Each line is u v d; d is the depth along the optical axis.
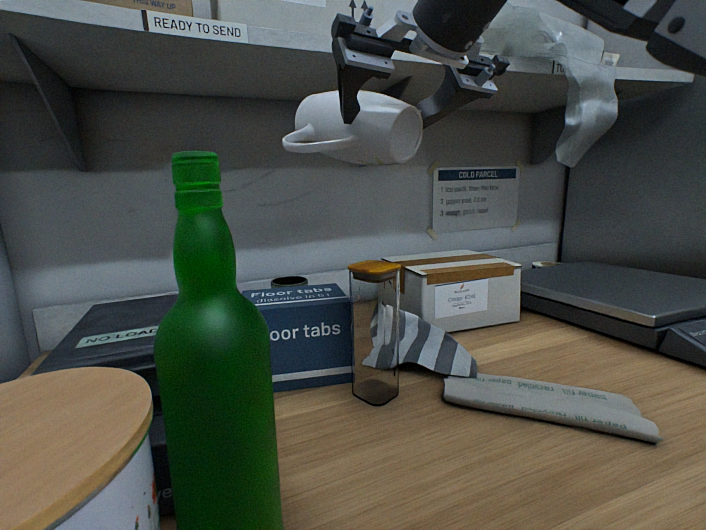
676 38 0.144
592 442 0.360
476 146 0.915
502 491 0.305
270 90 0.645
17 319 0.601
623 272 0.767
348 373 0.479
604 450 0.350
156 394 0.313
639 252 0.894
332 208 0.798
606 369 0.495
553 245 1.052
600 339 0.587
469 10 0.240
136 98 0.627
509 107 0.877
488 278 0.630
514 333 0.621
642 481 0.316
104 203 0.635
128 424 0.164
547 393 0.418
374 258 0.858
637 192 0.886
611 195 0.937
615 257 0.943
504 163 0.958
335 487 0.314
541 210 1.038
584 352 0.544
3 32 0.403
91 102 0.605
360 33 0.261
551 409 0.385
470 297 0.627
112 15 0.388
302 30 0.496
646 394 0.438
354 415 0.413
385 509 0.291
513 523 0.278
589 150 0.976
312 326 0.458
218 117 0.681
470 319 0.635
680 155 0.811
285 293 0.511
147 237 0.670
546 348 0.561
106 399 0.186
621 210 0.920
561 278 0.738
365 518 0.284
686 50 0.143
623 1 0.165
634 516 0.285
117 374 0.211
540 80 0.659
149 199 0.660
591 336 0.599
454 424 0.391
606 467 0.330
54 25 0.386
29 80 0.555
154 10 0.433
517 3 0.887
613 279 0.717
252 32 0.441
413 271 0.621
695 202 0.796
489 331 0.634
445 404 0.427
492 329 0.642
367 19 0.271
